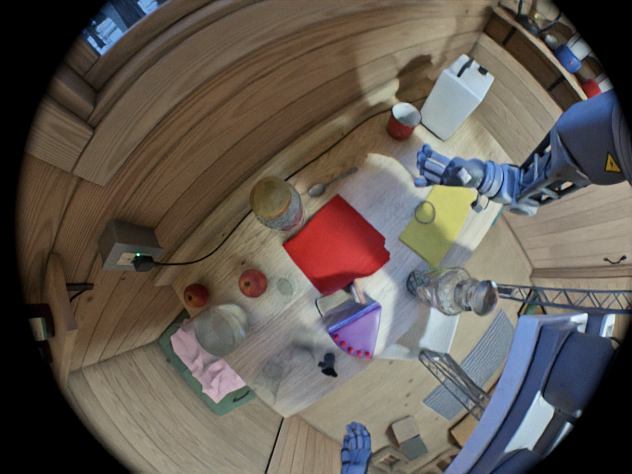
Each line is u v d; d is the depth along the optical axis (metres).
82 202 0.124
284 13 0.146
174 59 0.113
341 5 0.171
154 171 0.214
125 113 0.112
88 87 0.070
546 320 0.176
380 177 0.501
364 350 0.380
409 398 1.111
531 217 1.059
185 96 0.161
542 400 0.110
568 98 0.333
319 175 0.502
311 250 0.464
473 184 0.266
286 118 0.359
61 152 0.063
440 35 0.386
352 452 0.231
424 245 0.467
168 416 0.403
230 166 0.352
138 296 0.365
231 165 0.353
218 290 0.450
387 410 1.095
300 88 0.311
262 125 0.328
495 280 1.271
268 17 0.141
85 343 0.211
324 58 0.277
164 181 0.243
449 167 0.256
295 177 0.501
